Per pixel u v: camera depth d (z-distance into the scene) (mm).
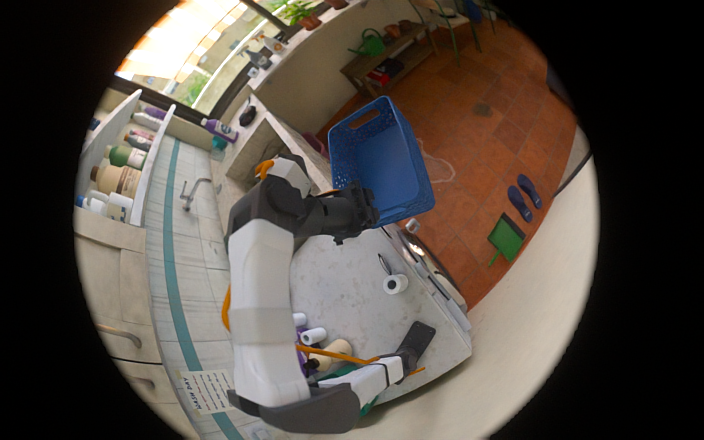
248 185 1262
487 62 1121
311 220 295
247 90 1256
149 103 795
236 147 1128
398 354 344
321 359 442
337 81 1596
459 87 1296
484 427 96
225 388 402
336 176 521
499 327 424
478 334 535
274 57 1104
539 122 835
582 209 249
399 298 510
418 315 471
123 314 156
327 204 318
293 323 190
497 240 1013
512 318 387
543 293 297
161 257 567
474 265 1078
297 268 711
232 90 1246
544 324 197
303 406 120
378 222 484
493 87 1102
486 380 235
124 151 460
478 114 1188
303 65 1329
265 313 168
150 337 182
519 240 914
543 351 135
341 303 596
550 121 752
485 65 1137
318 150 1926
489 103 1131
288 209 234
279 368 146
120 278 192
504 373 199
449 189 1266
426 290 479
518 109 963
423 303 472
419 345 437
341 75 1563
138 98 646
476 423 123
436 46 1461
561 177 714
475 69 1204
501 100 1061
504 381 175
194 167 1128
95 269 138
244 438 267
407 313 488
